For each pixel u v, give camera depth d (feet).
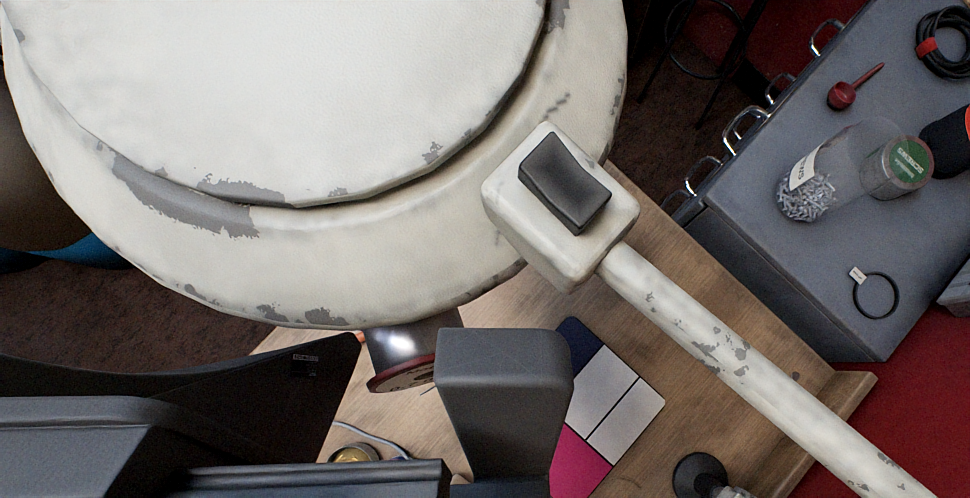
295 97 0.252
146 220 0.273
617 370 1.477
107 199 0.275
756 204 1.432
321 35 0.255
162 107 0.246
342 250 0.278
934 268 1.477
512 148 0.286
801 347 1.554
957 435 1.048
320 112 0.253
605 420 1.462
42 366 0.182
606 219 0.263
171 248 0.281
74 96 0.243
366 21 0.258
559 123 0.302
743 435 1.514
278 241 0.270
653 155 4.595
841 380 1.490
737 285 1.547
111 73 0.245
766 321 1.548
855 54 1.500
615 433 1.462
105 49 0.245
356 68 0.256
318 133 0.253
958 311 1.309
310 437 0.409
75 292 4.002
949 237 1.489
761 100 4.655
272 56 0.252
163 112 0.246
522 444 0.215
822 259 1.441
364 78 0.256
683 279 1.530
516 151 0.263
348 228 0.270
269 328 4.136
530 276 1.481
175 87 0.247
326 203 0.259
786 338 1.551
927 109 1.512
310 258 0.278
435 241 0.290
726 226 1.480
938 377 1.223
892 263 1.464
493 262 0.316
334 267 0.284
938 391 1.188
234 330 4.106
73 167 0.275
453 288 0.314
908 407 1.233
